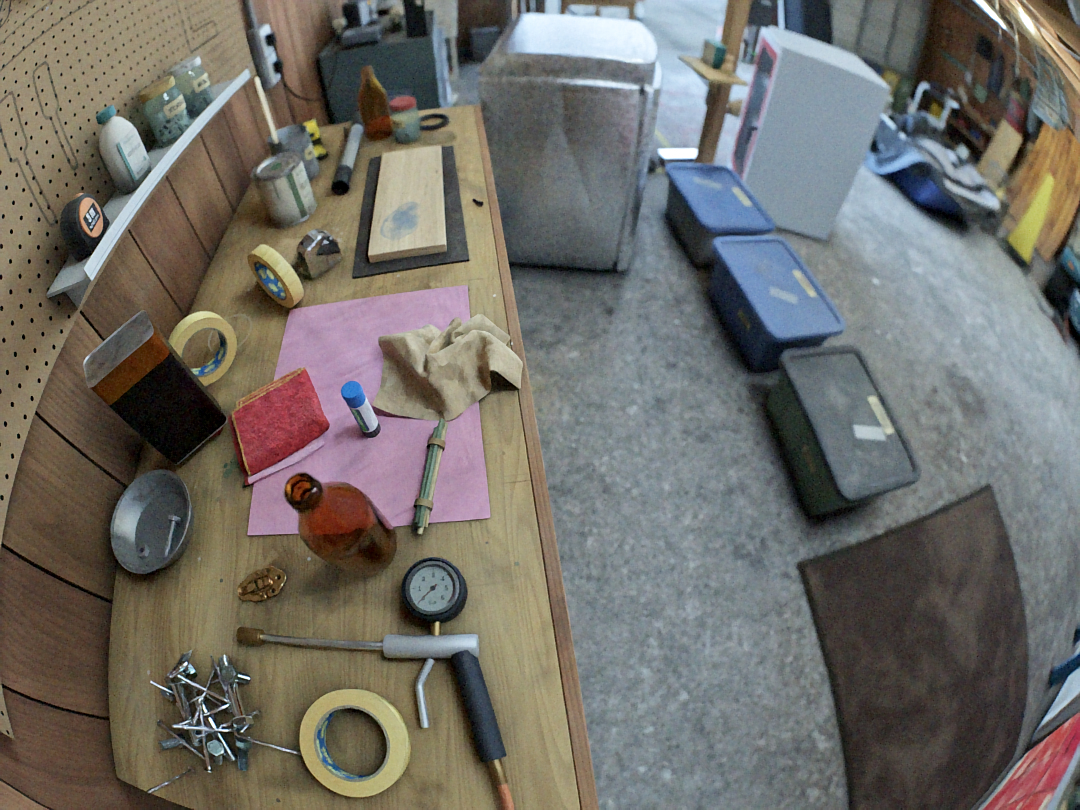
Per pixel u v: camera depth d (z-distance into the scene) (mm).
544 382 1752
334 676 433
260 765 366
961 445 1517
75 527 420
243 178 983
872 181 2794
